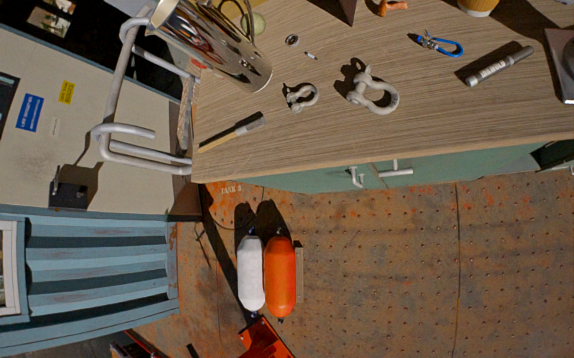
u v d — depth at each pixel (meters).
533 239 0.670
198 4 0.281
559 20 0.190
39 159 0.766
